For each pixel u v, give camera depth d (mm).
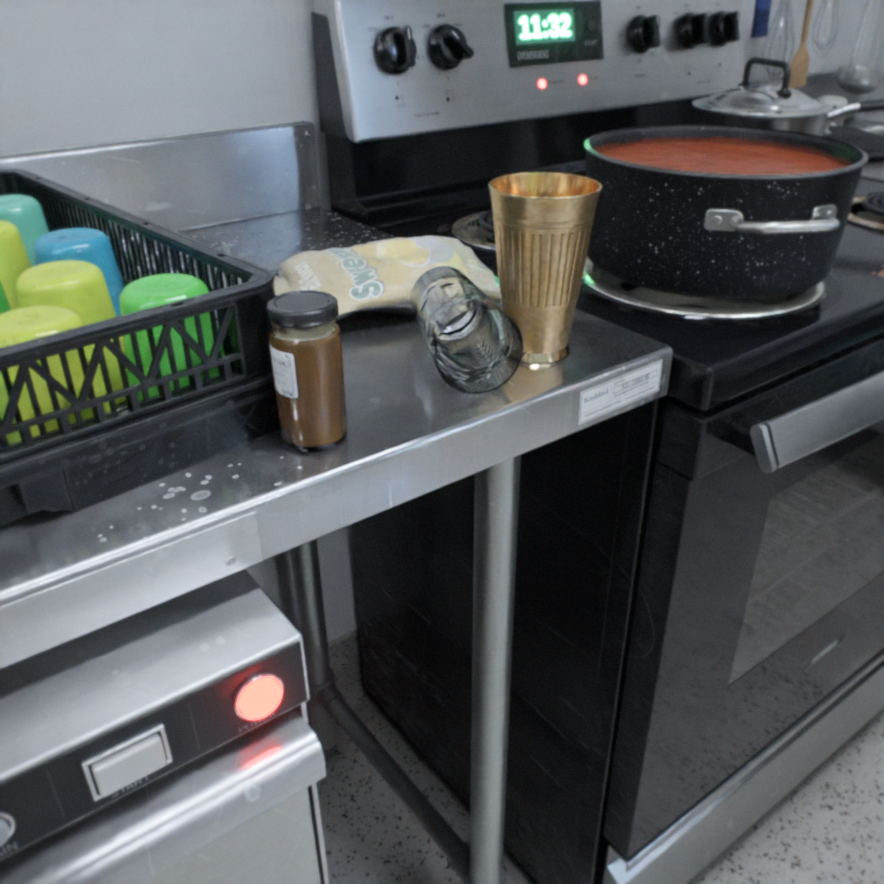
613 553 841
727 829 1195
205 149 974
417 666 1314
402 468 552
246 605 509
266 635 486
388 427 568
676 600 803
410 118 1027
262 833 543
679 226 737
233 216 1027
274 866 564
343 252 790
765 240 728
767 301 815
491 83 1086
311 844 579
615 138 894
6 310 595
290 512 509
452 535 1095
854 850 1279
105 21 877
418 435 558
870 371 854
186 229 997
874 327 819
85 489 479
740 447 721
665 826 1032
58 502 471
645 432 752
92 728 426
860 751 1441
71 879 426
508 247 615
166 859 454
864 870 1250
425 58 1021
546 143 1186
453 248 774
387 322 736
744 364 697
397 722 1458
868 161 1380
